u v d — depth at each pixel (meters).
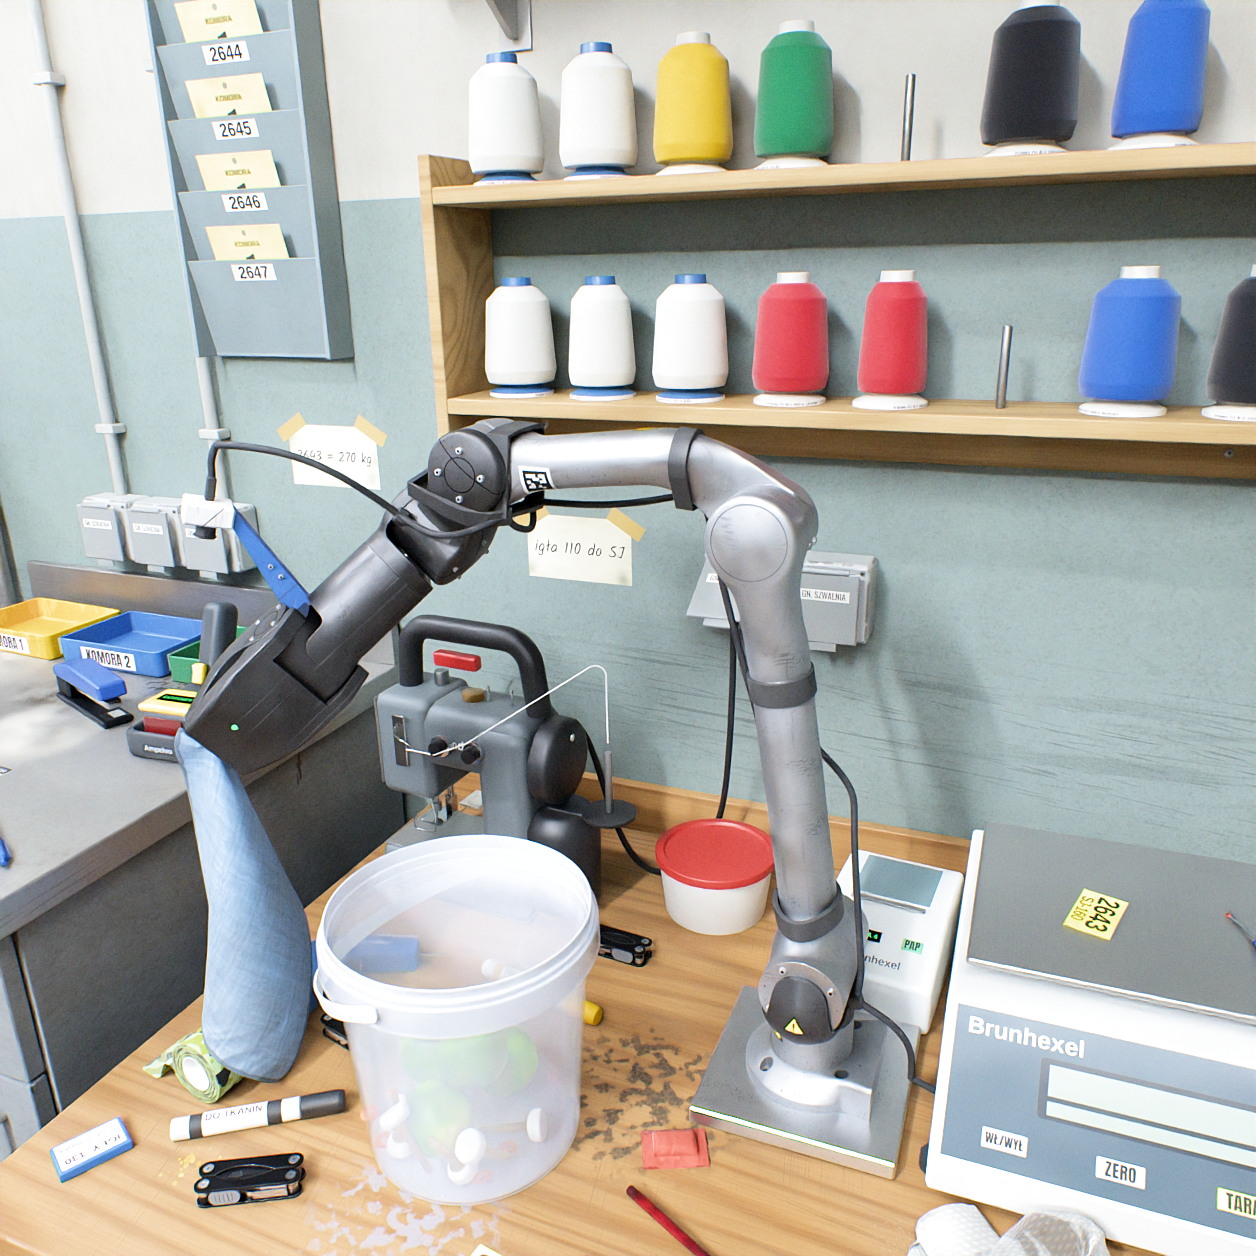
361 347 1.221
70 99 1.273
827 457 1.034
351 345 1.222
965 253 0.943
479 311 1.107
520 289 1.036
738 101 0.977
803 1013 0.773
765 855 1.074
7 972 0.873
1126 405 0.853
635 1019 0.942
